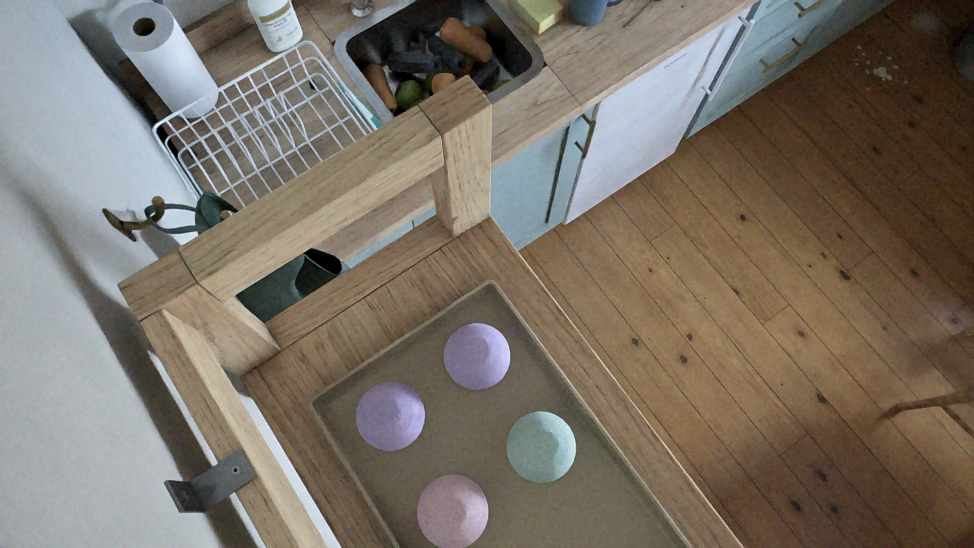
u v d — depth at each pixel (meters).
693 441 2.200
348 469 0.603
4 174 0.470
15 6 0.911
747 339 2.300
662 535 0.605
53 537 0.267
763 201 2.451
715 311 2.329
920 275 2.369
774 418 2.223
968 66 2.564
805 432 2.210
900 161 2.499
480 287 0.654
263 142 1.508
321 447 0.630
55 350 0.372
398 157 0.496
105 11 1.375
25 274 0.398
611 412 0.640
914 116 2.554
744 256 2.388
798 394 2.246
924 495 2.154
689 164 2.494
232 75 1.558
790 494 2.153
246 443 0.445
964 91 2.586
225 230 0.479
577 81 1.556
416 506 0.611
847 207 2.444
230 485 0.426
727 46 1.878
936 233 2.416
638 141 2.092
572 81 1.556
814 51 2.456
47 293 0.410
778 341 2.298
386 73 1.721
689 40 1.606
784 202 2.450
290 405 0.642
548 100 1.541
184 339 0.463
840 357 2.283
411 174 0.522
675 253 2.391
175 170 1.455
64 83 0.890
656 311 2.328
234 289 0.502
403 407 0.589
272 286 0.868
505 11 1.610
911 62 2.624
